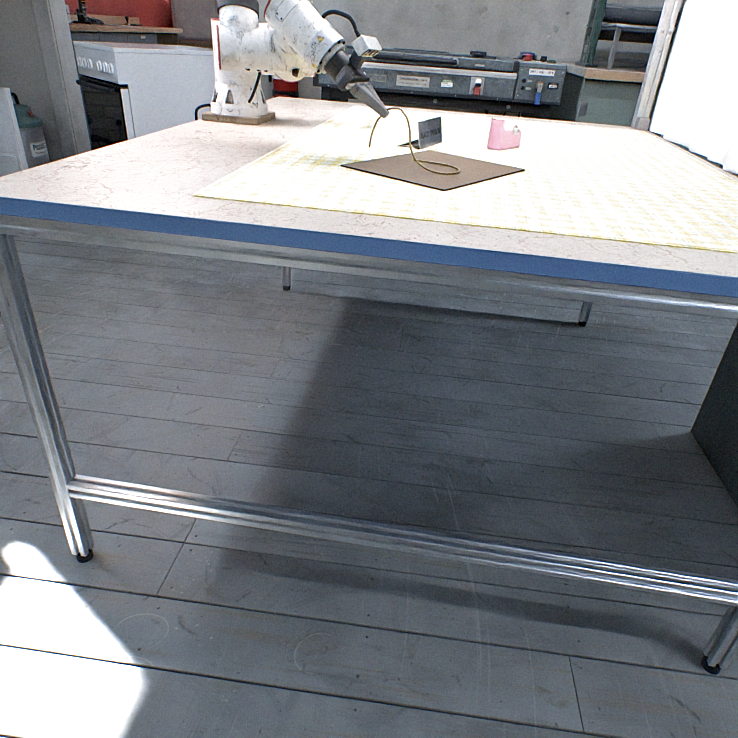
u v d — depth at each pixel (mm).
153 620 1076
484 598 1165
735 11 1399
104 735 899
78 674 979
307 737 916
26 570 1153
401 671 1020
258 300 2351
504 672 1031
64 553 1195
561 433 1678
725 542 1342
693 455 1626
